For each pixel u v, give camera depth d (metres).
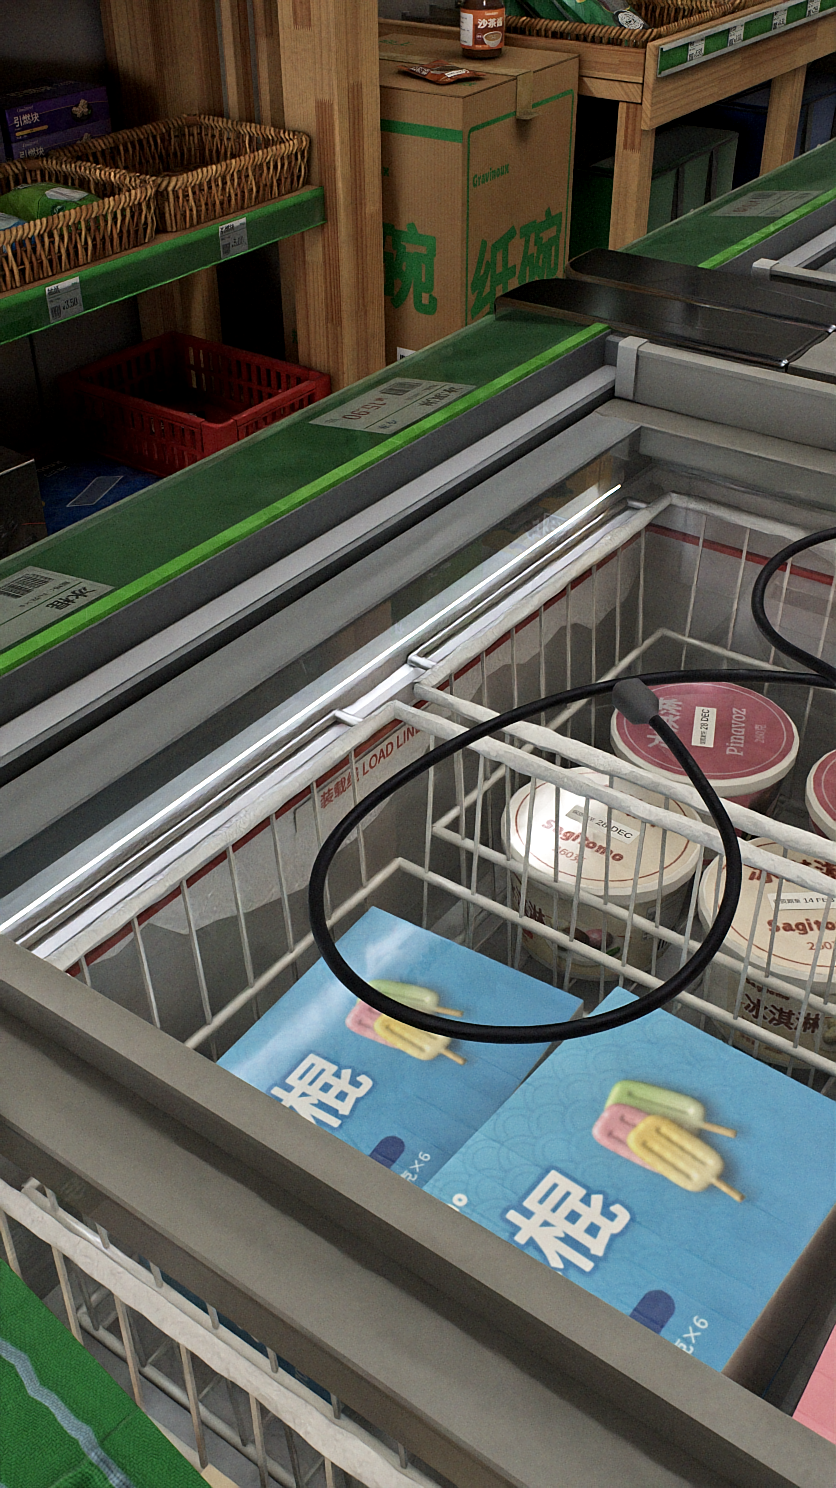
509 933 0.759
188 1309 0.525
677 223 2.780
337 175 2.171
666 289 0.910
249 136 2.227
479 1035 0.438
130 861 0.591
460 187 2.259
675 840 0.753
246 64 2.251
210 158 2.351
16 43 2.215
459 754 0.704
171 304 2.522
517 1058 0.614
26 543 1.978
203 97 2.298
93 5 2.304
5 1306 0.339
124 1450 0.310
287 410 2.309
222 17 2.203
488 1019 0.632
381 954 0.666
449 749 0.559
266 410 2.261
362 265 2.285
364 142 2.190
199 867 0.596
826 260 1.051
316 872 0.499
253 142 2.225
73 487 2.264
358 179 2.207
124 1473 0.307
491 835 0.801
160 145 2.245
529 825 0.662
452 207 2.285
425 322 2.422
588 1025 0.440
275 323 2.905
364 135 2.184
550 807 0.777
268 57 2.192
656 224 2.738
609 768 0.642
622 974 0.664
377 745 0.728
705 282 0.919
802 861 0.739
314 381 2.336
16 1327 0.334
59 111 2.096
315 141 2.166
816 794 0.784
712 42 2.520
